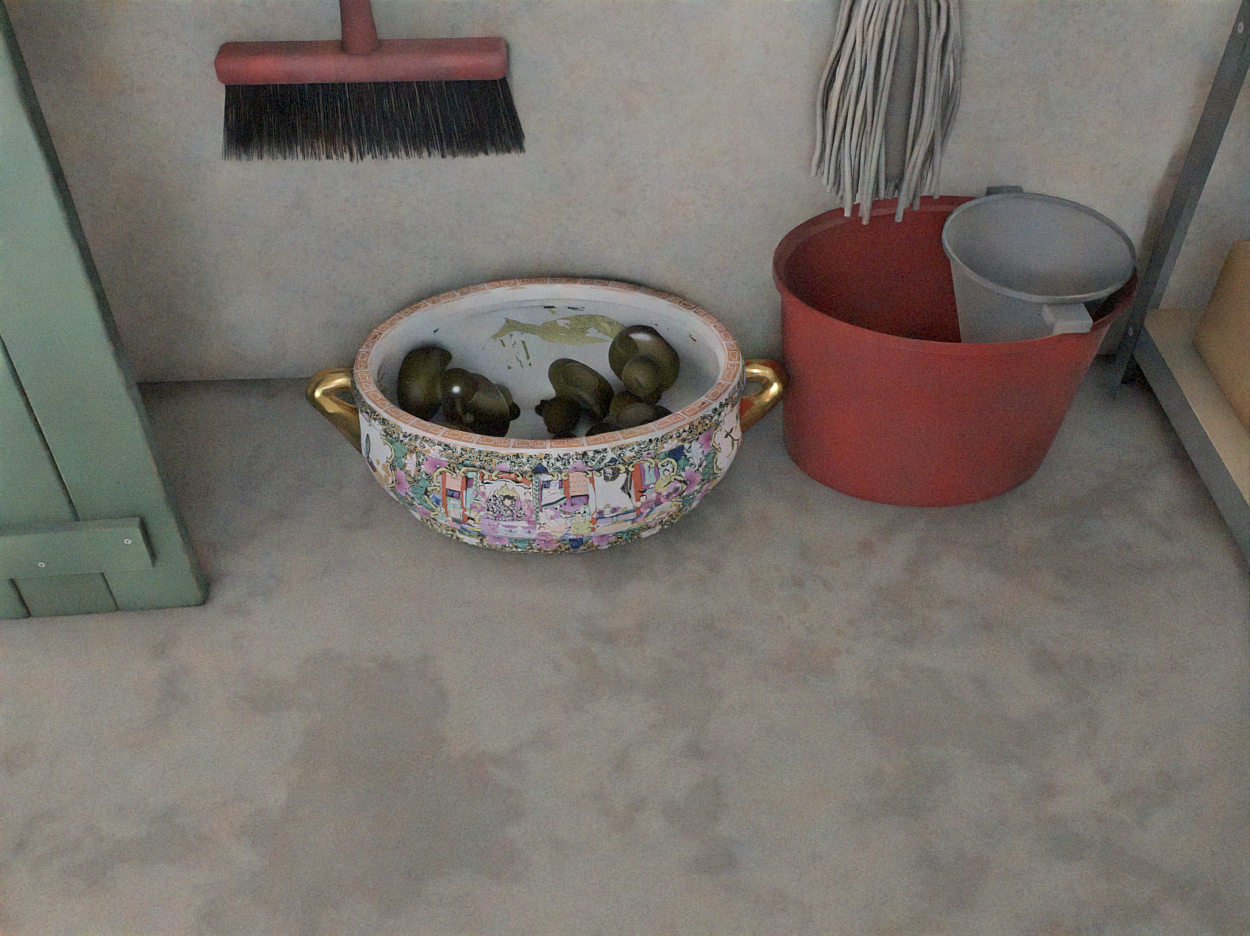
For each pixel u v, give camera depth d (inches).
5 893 42.75
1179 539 54.78
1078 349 50.48
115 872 43.32
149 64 50.99
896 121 46.88
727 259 58.99
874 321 59.61
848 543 54.58
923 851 43.93
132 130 52.98
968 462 53.77
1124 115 54.69
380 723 47.78
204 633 50.93
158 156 53.88
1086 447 59.07
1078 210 53.69
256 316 60.00
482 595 52.41
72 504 46.78
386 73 48.67
